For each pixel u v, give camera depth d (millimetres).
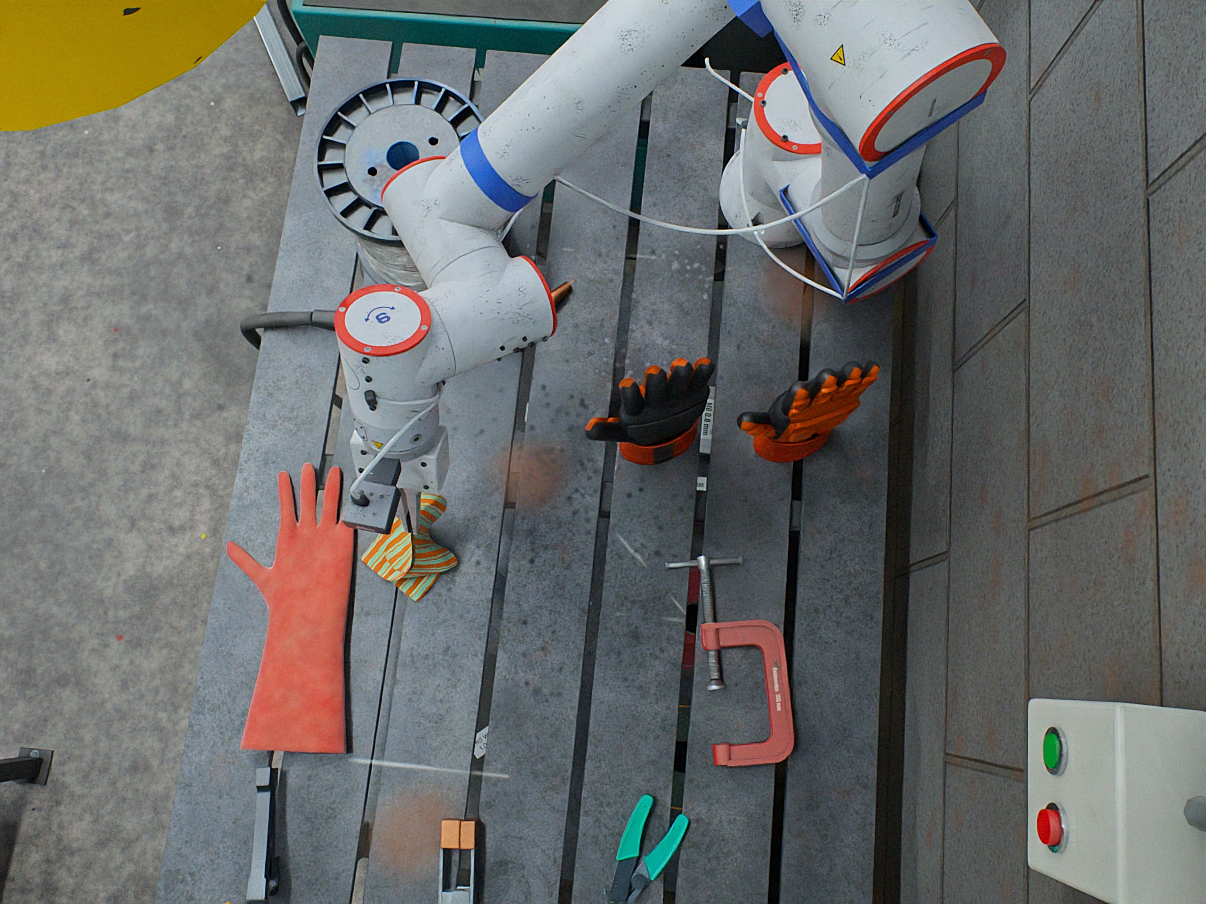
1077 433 852
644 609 1196
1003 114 1117
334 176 1124
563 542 1215
